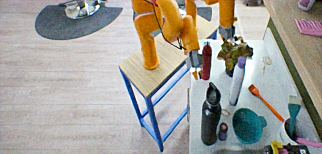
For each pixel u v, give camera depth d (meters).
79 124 1.662
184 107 1.797
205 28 1.428
